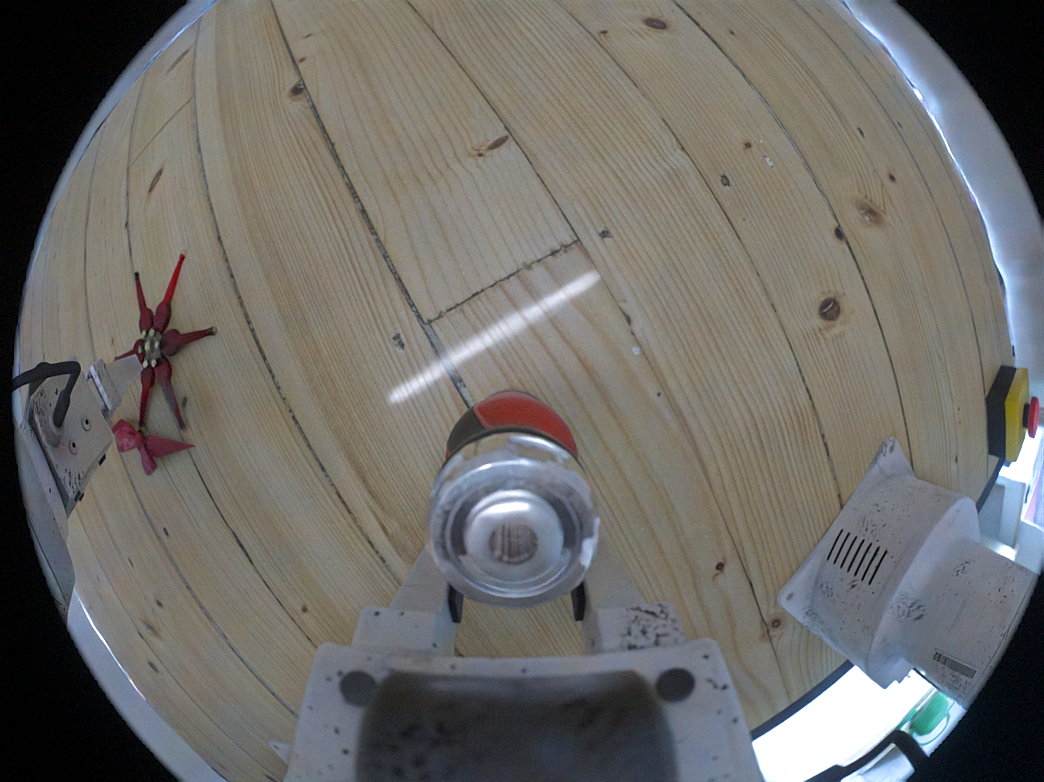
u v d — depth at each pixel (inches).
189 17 4.66
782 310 7.83
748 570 8.33
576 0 6.82
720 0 6.96
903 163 7.76
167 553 7.32
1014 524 18.57
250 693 7.84
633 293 7.58
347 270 7.17
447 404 7.53
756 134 7.44
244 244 6.91
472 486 2.85
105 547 7.07
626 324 7.63
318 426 7.39
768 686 8.87
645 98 7.22
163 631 7.48
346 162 6.94
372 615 2.89
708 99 7.29
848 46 7.27
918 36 4.11
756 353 7.86
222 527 7.40
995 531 29.59
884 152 7.69
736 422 7.96
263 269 7.01
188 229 6.71
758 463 8.08
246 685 7.81
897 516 6.66
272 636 7.72
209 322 7.00
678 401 7.83
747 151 7.46
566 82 7.08
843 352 8.03
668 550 8.10
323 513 7.55
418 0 6.53
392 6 6.50
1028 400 6.89
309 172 6.89
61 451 2.45
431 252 7.26
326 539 7.60
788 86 7.35
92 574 7.03
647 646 2.72
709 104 7.31
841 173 7.65
